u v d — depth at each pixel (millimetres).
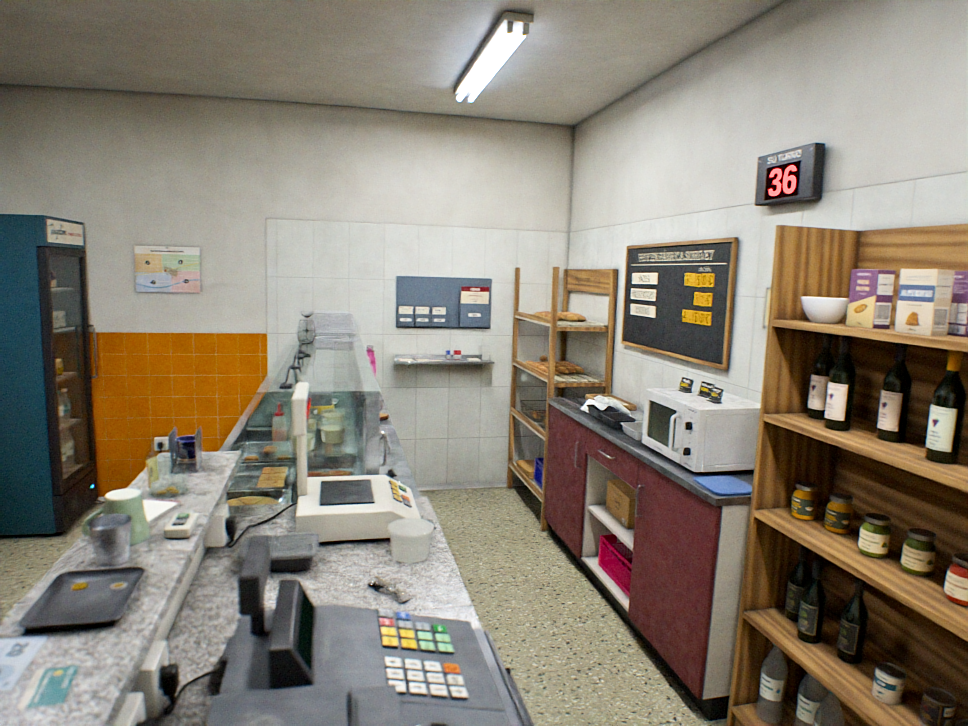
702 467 2479
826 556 1837
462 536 4037
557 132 4760
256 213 4363
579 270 4610
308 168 4399
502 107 4312
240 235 4359
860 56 2128
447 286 4723
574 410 3645
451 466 4930
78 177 4078
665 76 3443
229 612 1341
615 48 3115
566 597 3295
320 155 4405
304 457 1794
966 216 1756
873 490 2061
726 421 2473
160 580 1115
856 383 2136
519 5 2651
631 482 2892
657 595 2648
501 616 3090
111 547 1146
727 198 2903
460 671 949
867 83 2102
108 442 4340
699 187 3130
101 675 841
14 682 812
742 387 2791
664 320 3424
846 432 1885
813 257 2085
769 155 2517
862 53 2119
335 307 4566
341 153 4434
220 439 4511
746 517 2266
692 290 3151
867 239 2085
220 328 4414
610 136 4152
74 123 4027
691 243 3143
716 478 2415
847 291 2135
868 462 2083
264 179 4344
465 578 3473
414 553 1607
